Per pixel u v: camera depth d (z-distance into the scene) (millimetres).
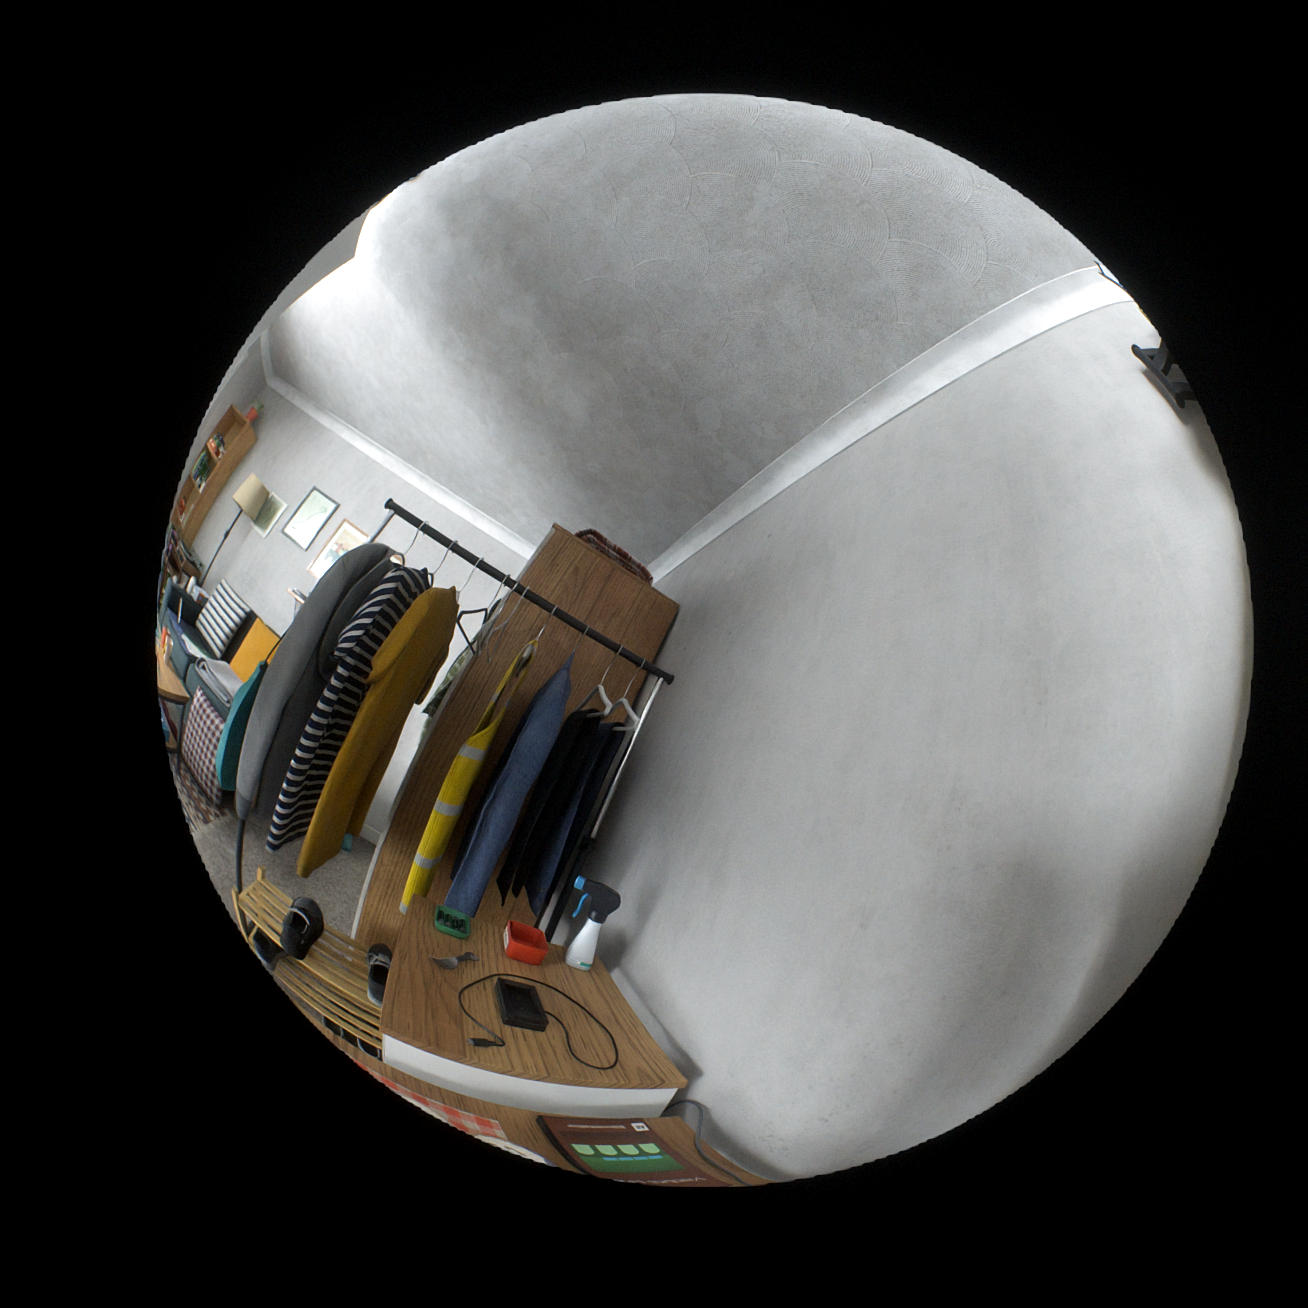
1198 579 170
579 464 1676
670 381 1145
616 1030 377
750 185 501
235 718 403
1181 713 165
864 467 908
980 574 465
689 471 1498
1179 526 200
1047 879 220
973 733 371
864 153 309
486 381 1338
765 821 569
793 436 1181
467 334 1112
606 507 1906
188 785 421
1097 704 257
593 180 525
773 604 935
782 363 962
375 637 643
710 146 398
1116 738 225
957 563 512
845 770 502
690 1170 110
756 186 500
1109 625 273
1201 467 148
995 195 232
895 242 527
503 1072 201
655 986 513
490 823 616
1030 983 166
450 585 2305
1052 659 324
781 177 458
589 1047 313
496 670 1130
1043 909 206
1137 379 251
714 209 588
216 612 1067
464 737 1040
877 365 852
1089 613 300
